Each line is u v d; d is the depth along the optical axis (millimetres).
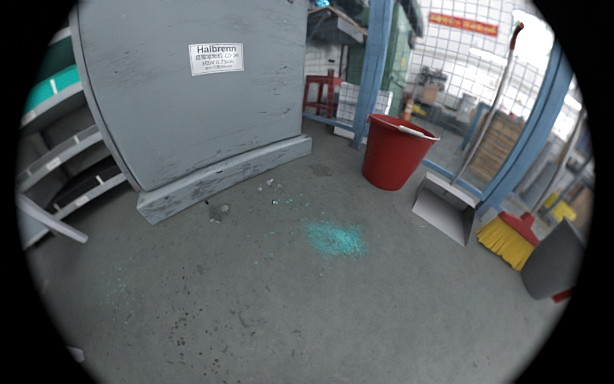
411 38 1028
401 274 275
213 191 452
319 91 1326
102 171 266
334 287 264
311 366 133
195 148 369
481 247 284
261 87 415
